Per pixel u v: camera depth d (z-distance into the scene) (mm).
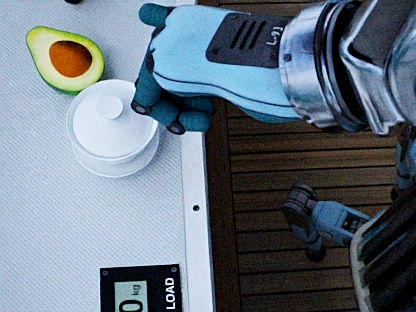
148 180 839
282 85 354
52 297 771
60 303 769
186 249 812
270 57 354
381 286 1312
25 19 912
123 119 782
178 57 369
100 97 794
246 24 371
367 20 328
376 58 313
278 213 1758
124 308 769
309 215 1529
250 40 362
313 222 1519
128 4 937
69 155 841
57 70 840
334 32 337
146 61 379
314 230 1592
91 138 777
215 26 376
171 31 380
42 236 797
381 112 329
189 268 803
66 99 870
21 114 856
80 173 833
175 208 829
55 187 823
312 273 1706
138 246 806
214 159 1798
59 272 783
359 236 1426
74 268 787
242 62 358
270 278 1690
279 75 354
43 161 834
